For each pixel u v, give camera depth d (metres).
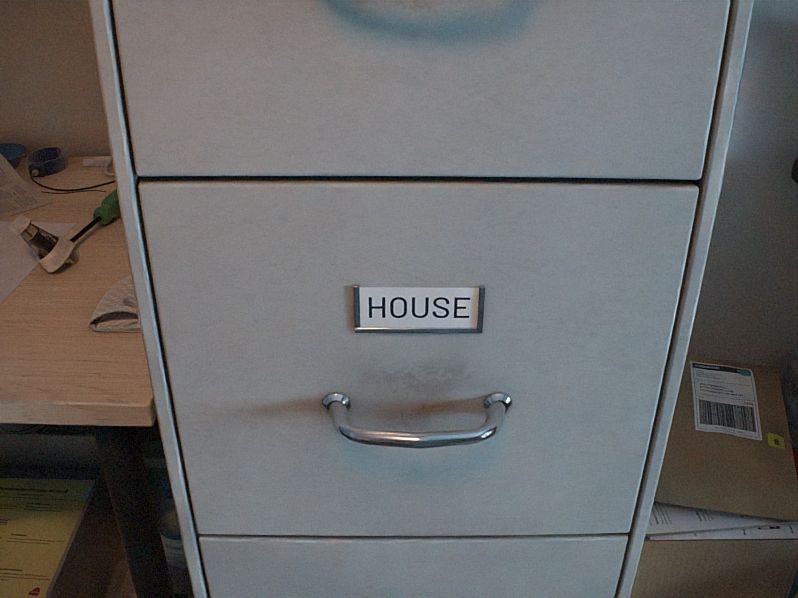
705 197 0.512
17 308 0.806
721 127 0.488
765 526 1.089
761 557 0.959
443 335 0.560
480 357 0.569
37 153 1.158
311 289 0.541
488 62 0.469
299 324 0.555
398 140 0.492
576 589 0.690
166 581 0.858
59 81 1.155
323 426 0.597
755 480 1.121
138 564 0.826
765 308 1.358
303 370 0.573
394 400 0.586
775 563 0.962
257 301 0.545
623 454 0.615
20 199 1.047
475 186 0.507
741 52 0.466
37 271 0.875
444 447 0.608
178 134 0.488
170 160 0.496
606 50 0.465
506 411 0.593
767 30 1.128
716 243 1.296
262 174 0.502
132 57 0.464
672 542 0.953
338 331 0.558
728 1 0.451
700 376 1.277
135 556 0.821
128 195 0.507
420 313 0.551
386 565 0.671
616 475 0.625
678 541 0.953
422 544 0.659
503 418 0.574
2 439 1.170
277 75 0.471
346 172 0.501
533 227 0.521
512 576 0.680
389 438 0.549
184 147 0.492
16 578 1.004
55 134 1.195
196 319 0.552
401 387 0.581
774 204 1.263
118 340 0.758
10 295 0.829
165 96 0.476
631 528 0.661
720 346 1.394
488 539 0.660
